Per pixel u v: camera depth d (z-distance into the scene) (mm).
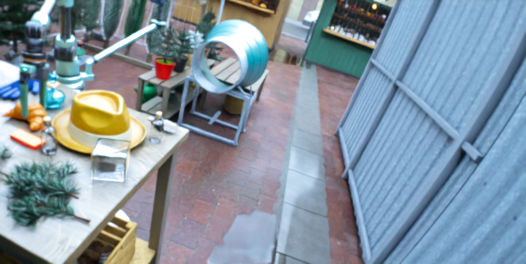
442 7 1845
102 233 1147
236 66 3515
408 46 2288
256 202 2054
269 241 1767
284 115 3744
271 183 2313
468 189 1046
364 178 2300
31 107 746
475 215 964
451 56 1568
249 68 2340
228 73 3153
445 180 1278
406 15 2522
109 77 3200
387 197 1809
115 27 3787
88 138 742
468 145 1145
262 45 2532
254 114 3476
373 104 2699
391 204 1712
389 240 1503
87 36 3864
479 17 1363
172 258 1463
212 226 1738
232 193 2064
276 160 2659
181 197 1877
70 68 1065
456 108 1377
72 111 744
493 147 980
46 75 735
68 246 491
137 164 756
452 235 1044
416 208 1374
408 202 1542
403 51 2342
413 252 1253
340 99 5313
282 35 11684
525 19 941
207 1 3680
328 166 2855
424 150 1541
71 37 1005
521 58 983
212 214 1826
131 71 3544
